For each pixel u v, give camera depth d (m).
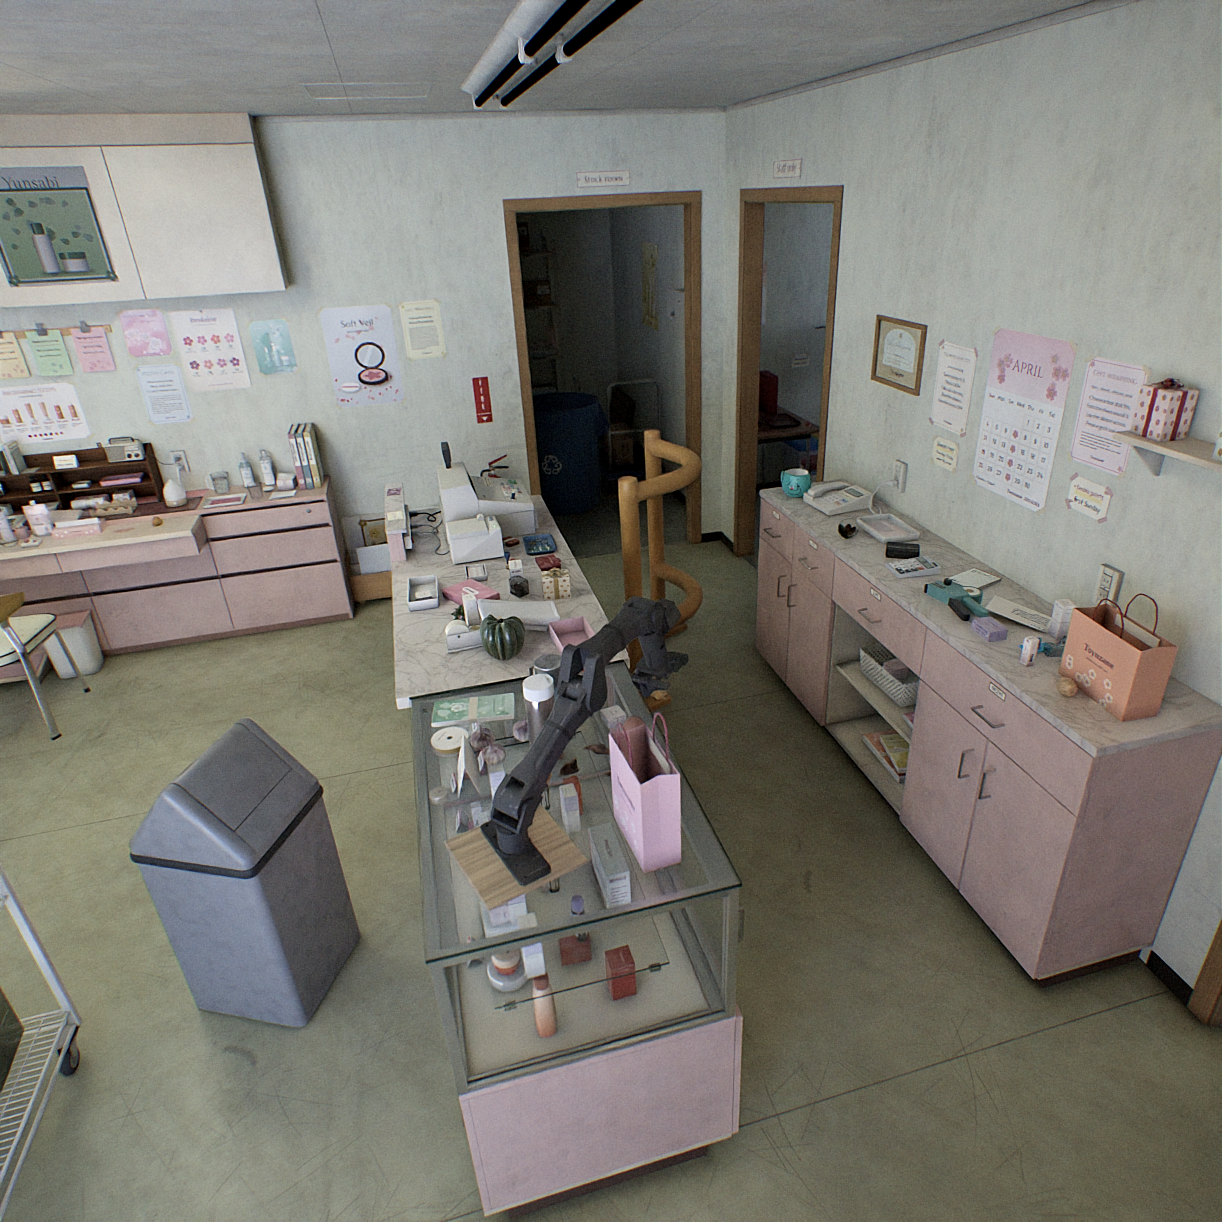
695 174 4.463
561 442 5.744
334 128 3.932
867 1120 2.067
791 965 2.487
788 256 5.598
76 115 3.527
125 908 2.792
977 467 2.834
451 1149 2.042
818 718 3.441
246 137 3.716
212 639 4.516
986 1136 2.022
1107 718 2.037
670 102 4.036
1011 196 2.487
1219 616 2.034
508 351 4.601
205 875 2.106
